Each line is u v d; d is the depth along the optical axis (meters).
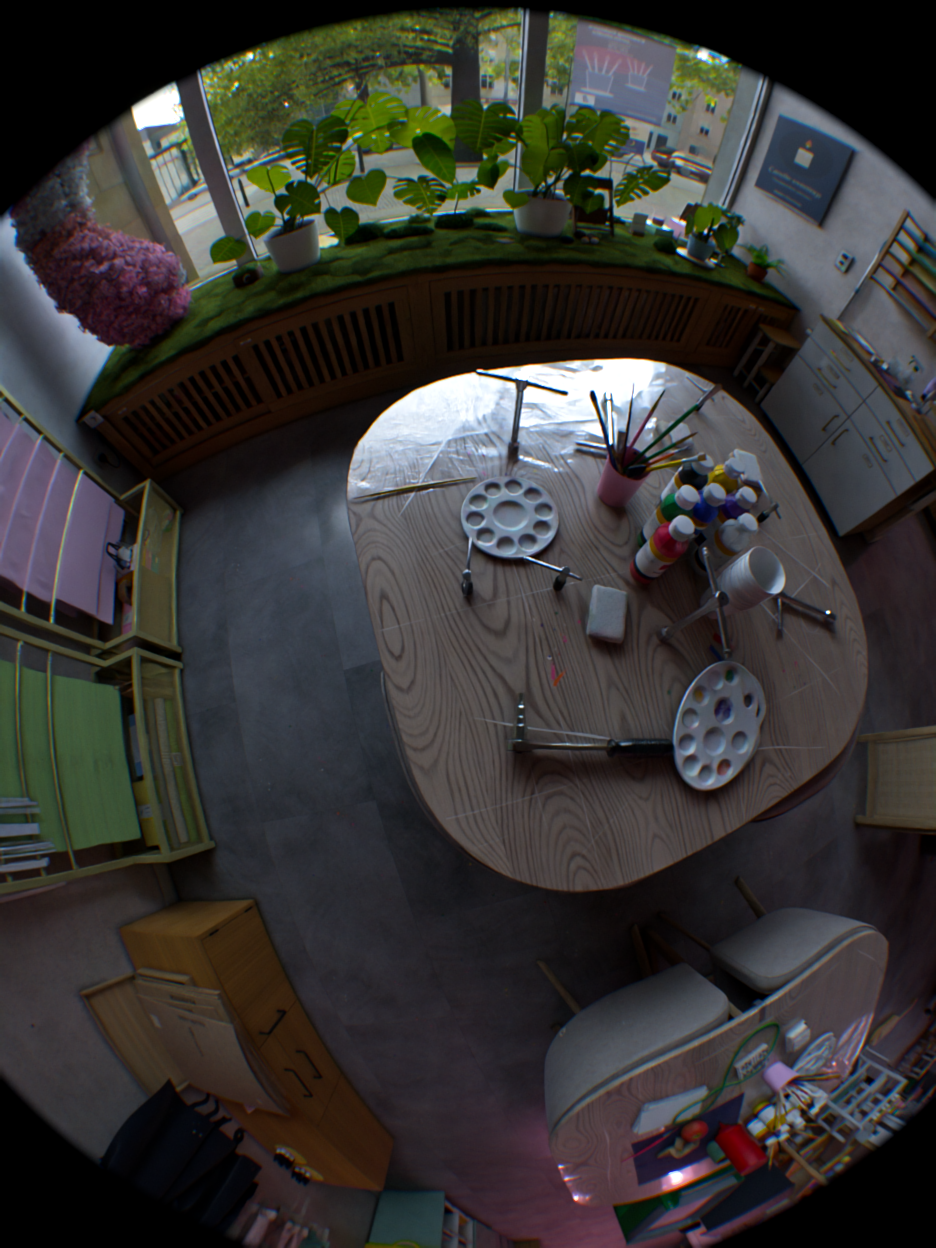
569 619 0.622
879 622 1.430
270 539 1.481
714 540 0.561
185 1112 0.346
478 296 1.246
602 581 0.637
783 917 0.715
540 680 0.600
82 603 0.961
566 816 0.553
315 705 1.330
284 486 1.543
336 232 0.979
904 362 0.740
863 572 1.497
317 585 1.433
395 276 1.047
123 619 1.258
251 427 1.560
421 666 0.603
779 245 0.979
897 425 0.837
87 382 0.954
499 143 0.699
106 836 0.809
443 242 1.111
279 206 0.714
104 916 0.707
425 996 1.080
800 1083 0.262
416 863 1.210
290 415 1.595
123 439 1.198
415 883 1.193
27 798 0.535
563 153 0.658
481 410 0.724
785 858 1.181
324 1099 0.726
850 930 0.491
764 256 1.074
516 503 0.663
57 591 0.829
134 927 0.765
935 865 1.052
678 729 0.564
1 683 0.541
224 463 1.589
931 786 0.769
